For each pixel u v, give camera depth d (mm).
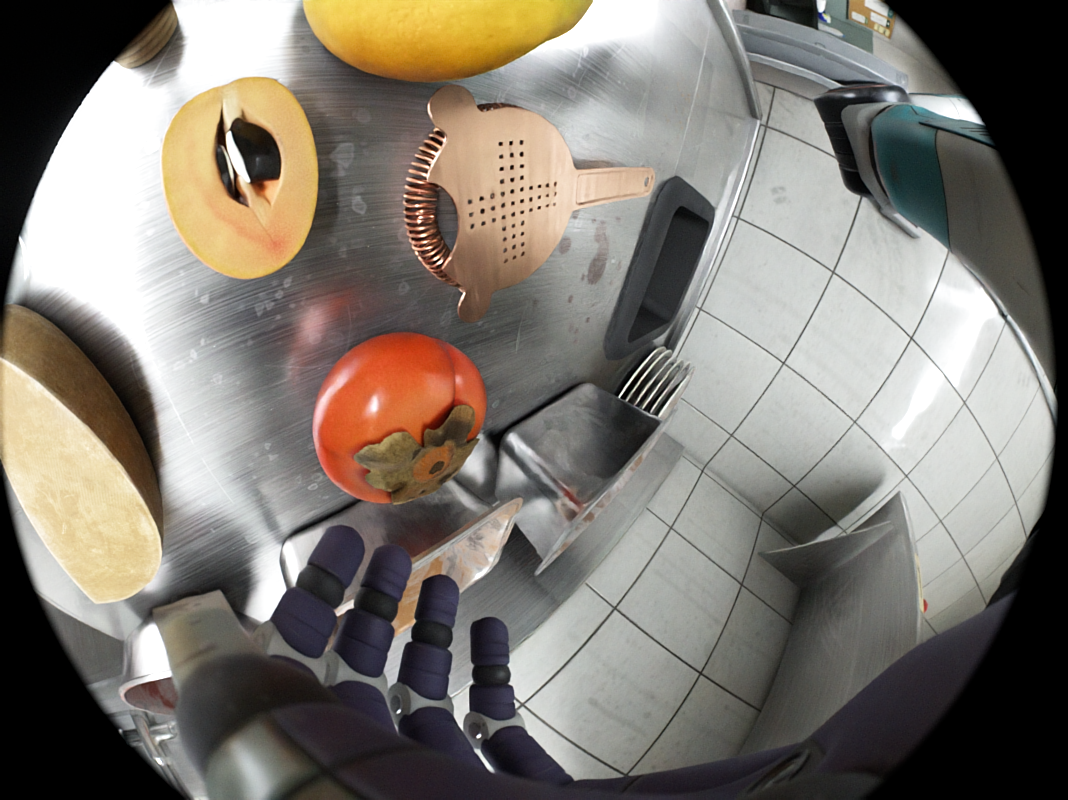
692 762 153
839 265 288
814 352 377
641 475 550
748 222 385
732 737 172
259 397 89
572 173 117
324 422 86
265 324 78
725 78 154
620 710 242
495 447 264
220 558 95
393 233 97
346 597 101
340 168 67
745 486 561
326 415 85
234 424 83
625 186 151
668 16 75
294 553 120
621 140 141
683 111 156
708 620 351
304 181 53
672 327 504
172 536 65
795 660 231
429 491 124
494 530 206
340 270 90
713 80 147
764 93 227
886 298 235
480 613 322
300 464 120
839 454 374
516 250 126
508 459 244
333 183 69
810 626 265
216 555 92
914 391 223
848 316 306
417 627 70
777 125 250
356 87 50
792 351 411
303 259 77
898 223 160
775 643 296
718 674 272
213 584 93
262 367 85
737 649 302
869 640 120
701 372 567
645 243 240
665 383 500
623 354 345
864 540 260
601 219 180
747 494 561
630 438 245
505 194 103
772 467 501
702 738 185
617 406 279
